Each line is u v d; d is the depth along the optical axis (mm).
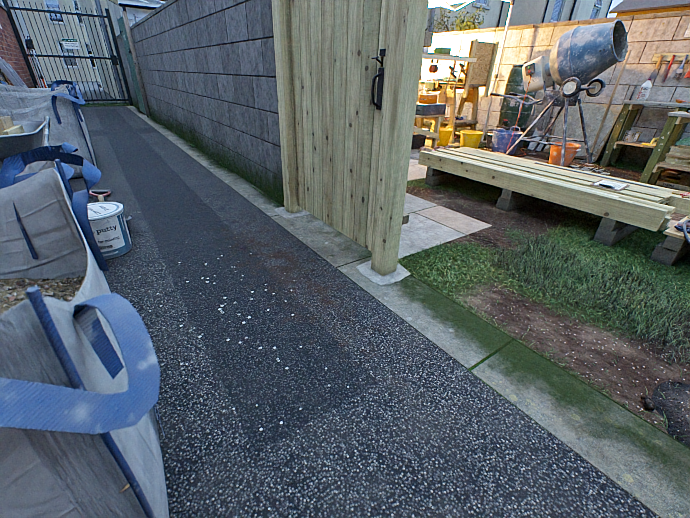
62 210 902
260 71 2390
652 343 1368
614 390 1152
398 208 1607
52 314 410
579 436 1000
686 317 1525
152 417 797
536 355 1286
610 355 1301
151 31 4980
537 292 1673
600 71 3594
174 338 1319
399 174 1517
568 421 1043
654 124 4003
